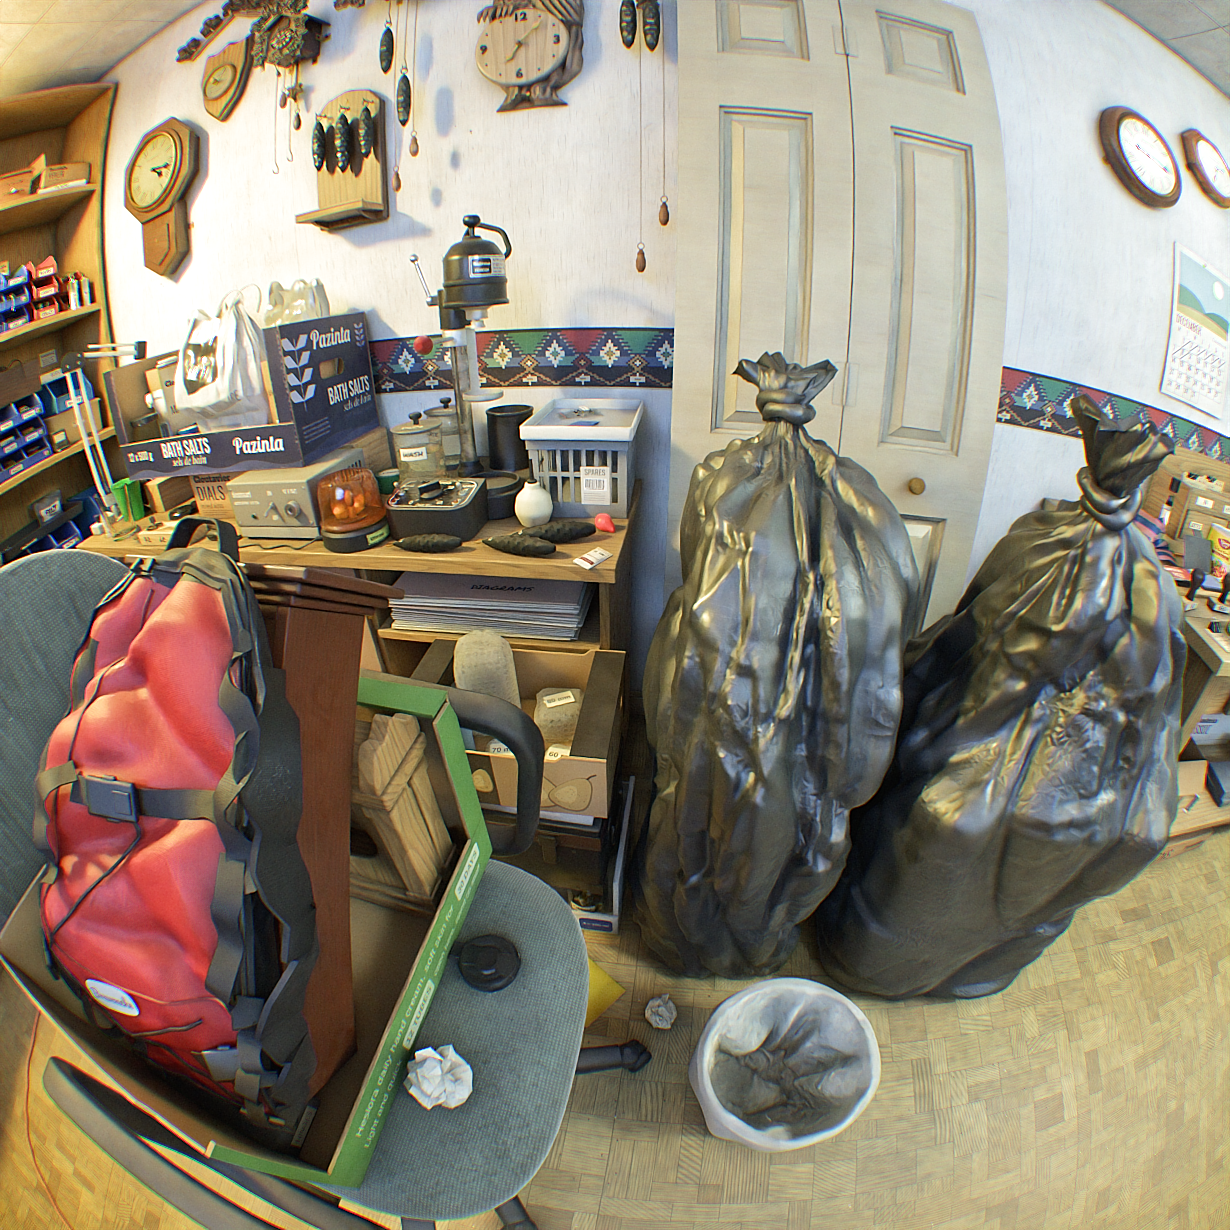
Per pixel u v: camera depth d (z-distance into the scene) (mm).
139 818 258
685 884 724
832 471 635
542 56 712
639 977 924
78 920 233
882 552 574
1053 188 701
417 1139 348
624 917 1038
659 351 1053
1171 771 486
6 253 717
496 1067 423
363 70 760
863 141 695
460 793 545
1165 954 711
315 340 898
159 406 1007
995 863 597
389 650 1091
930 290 788
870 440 912
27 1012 529
